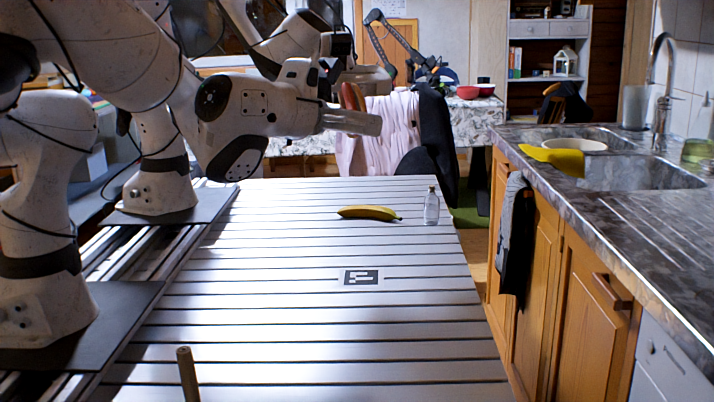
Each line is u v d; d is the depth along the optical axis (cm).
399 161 295.7
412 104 285.0
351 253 128.5
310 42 121.8
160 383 84.5
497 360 87.5
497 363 86.7
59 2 54.0
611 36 462.4
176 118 88.2
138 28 59.8
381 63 482.7
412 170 287.4
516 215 157.4
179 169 144.6
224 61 481.9
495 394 79.6
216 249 133.0
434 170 287.9
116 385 84.9
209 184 184.5
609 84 476.6
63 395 75.1
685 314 76.5
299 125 86.7
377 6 467.8
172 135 141.7
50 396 74.9
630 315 96.0
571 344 126.6
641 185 162.7
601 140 197.3
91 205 345.3
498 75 443.5
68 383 77.8
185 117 86.9
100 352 84.2
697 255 94.9
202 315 103.7
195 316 103.4
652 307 83.9
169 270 115.6
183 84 82.8
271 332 97.6
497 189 200.6
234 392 82.0
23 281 85.4
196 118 85.6
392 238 136.0
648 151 163.7
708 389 71.0
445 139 287.2
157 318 103.0
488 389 80.8
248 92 78.1
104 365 81.5
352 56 120.0
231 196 166.9
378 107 290.3
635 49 452.6
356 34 474.9
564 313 133.1
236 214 156.1
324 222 147.8
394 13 469.6
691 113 169.7
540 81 475.3
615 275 97.4
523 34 433.2
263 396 81.0
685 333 74.3
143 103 65.7
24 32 53.3
